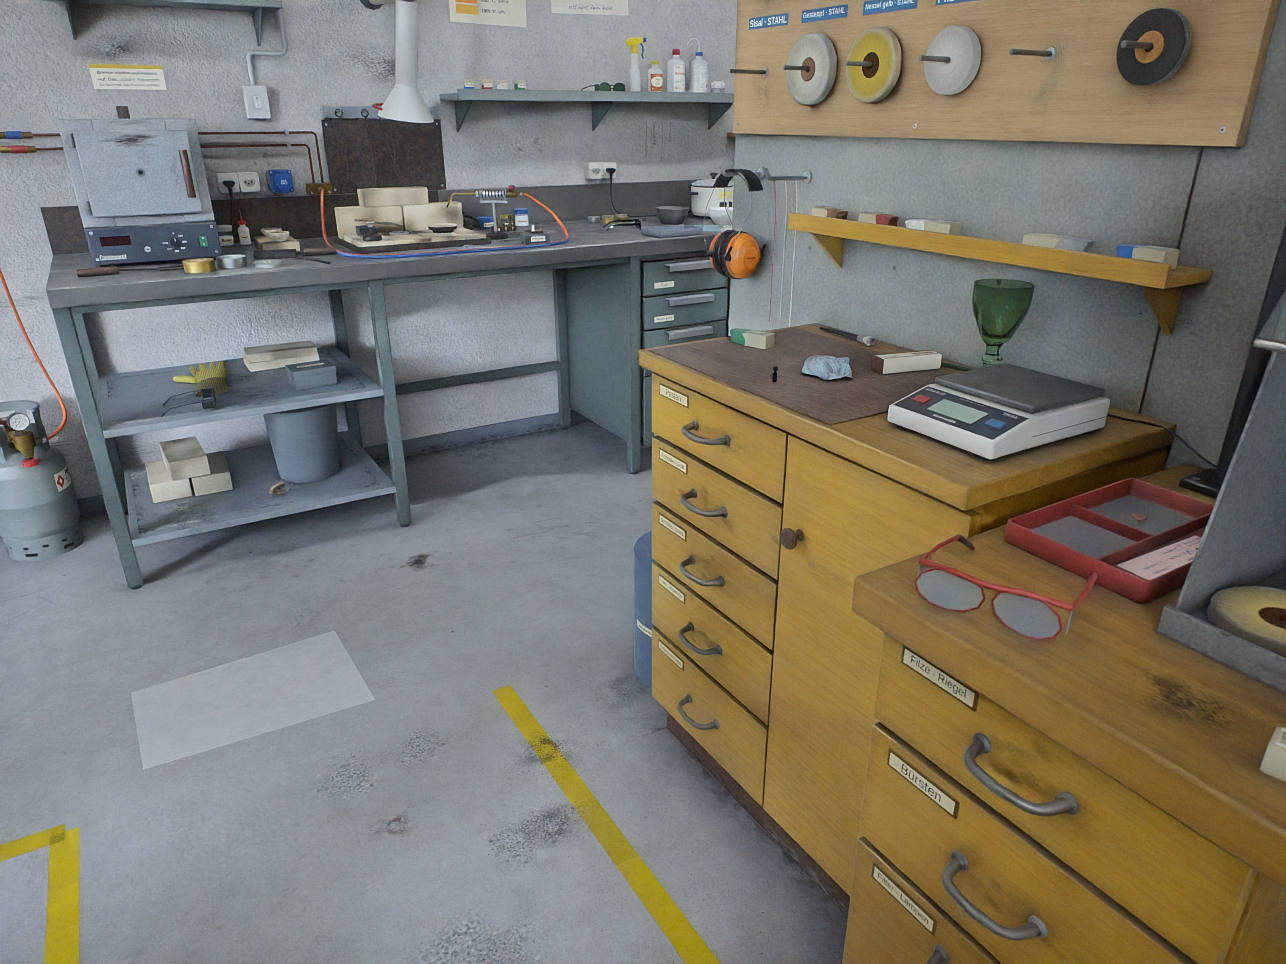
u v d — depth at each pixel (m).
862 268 1.702
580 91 3.256
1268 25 1.035
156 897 1.564
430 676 2.182
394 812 1.755
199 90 2.805
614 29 3.451
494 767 1.877
